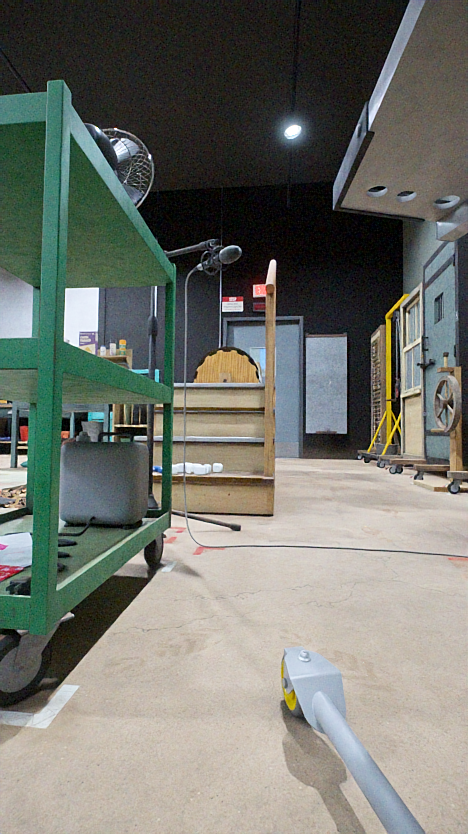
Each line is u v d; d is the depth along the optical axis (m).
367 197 0.593
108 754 0.488
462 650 0.736
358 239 6.653
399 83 0.401
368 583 1.064
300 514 1.978
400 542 1.479
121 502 1.056
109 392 0.894
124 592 0.984
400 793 0.440
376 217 6.636
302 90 4.965
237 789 0.442
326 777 0.459
